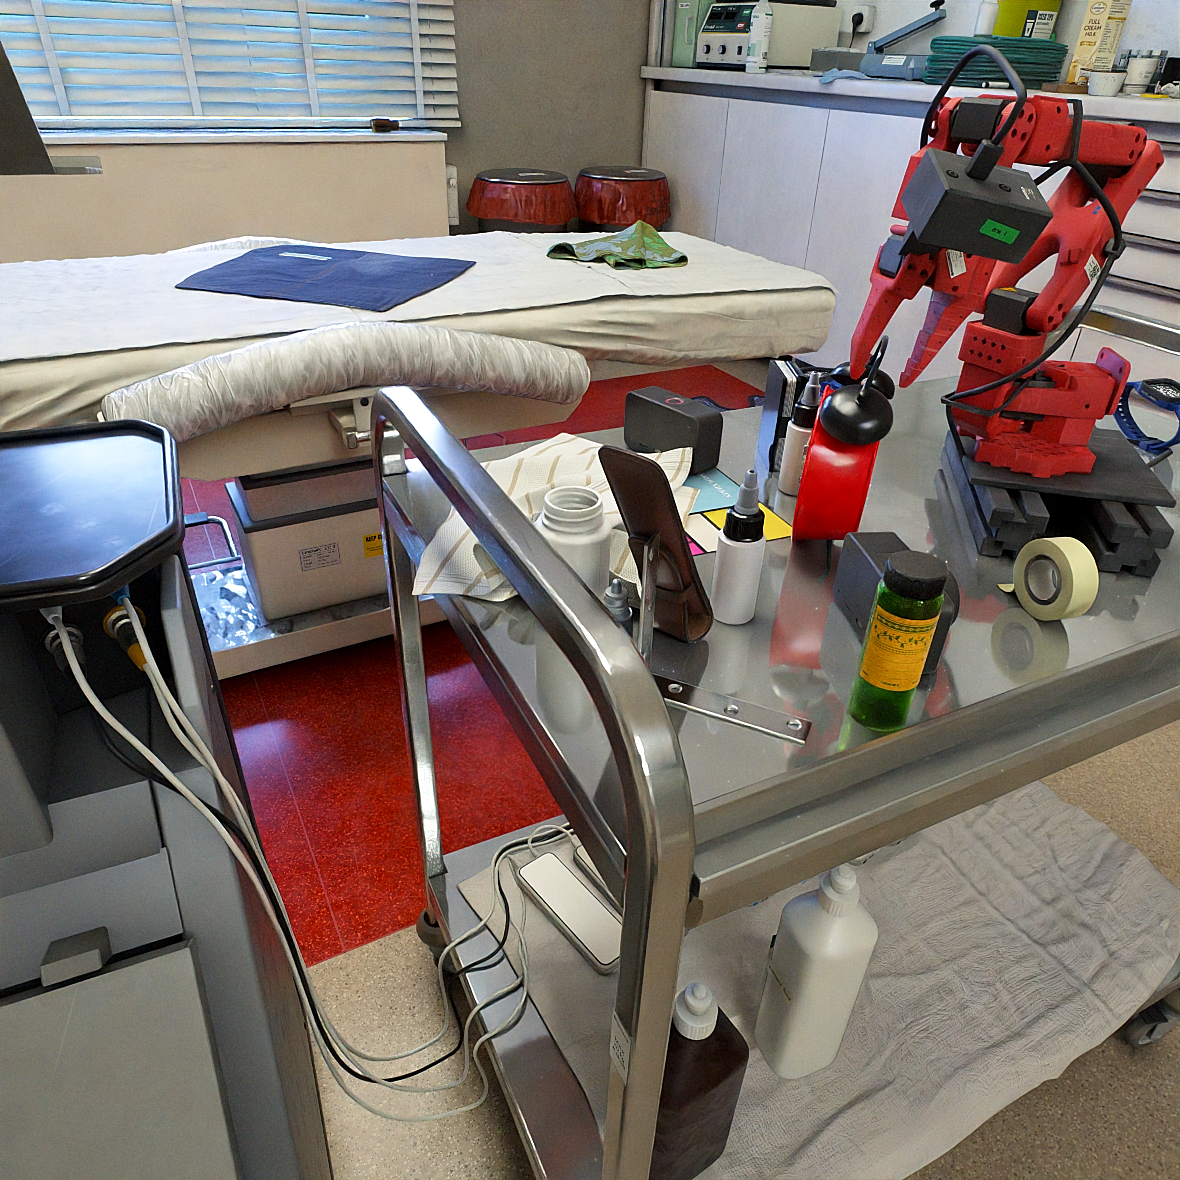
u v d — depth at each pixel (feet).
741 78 9.697
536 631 1.780
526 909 3.209
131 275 4.603
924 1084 2.676
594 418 9.419
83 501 1.700
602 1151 2.525
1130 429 2.911
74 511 1.664
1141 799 4.787
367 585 5.569
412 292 4.432
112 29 8.310
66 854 1.747
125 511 1.672
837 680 1.677
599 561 1.696
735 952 3.085
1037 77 7.714
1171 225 6.322
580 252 5.536
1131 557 2.042
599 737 1.513
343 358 3.744
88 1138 1.607
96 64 8.377
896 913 3.237
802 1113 2.618
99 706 1.623
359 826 4.420
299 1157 1.851
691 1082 2.144
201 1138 1.668
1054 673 1.722
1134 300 6.675
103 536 1.586
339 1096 3.289
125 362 3.637
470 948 3.075
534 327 4.474
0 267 4.623
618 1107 1.592
